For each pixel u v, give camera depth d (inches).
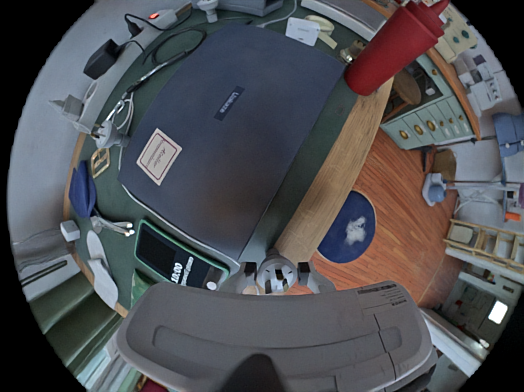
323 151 7.21
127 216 6.59
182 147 5.81
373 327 2.16
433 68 10.18
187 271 6.79
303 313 2.90
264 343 2.21
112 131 4.40
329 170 7.31
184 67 5.41
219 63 5.57
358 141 7.33
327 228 7.52
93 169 5.88
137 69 5.71
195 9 5.39
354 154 7.36
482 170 22.31
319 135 7.13
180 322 2.42
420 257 43.65
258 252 7.32
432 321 32.60
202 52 5.40
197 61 5.44
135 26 3.13
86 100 3.98
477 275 32.38
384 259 41.32
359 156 7.39
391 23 2.02
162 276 6.70
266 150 6.12
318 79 6.03
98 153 5.78
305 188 7.27
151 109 5.47
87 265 6.31
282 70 5.86
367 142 7.38
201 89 5.64
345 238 18.32
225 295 3.44
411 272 43.73
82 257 6.20
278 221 7.28
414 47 2.21
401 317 2.12
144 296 2.72
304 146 7.12
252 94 5.87
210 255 7.15
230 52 5.55
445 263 47.62
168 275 6.71
